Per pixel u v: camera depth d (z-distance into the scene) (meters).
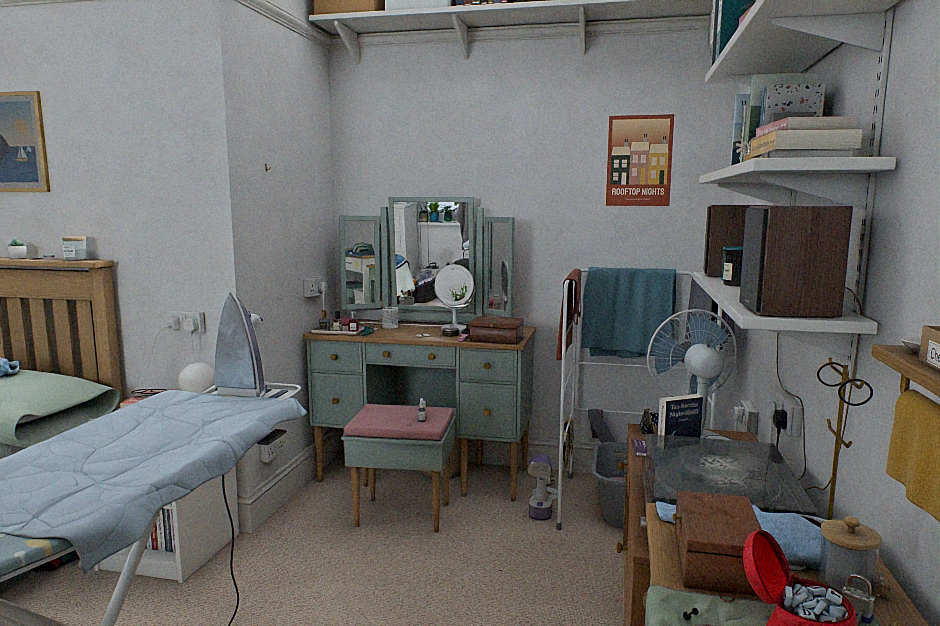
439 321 3.446
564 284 2.645
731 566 1.020
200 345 2.684
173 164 2.573
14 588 2.364
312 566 2.515
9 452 2.254
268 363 2.877
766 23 1.370
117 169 2.630
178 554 2.380
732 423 2.785
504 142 3.220
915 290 1.133
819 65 1.748
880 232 1.295
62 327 2.743
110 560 2.468
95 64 2.573
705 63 2.969
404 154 3.337
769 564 0.979
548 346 3.343
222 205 2.557
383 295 3.397
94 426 1.470
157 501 1.159
